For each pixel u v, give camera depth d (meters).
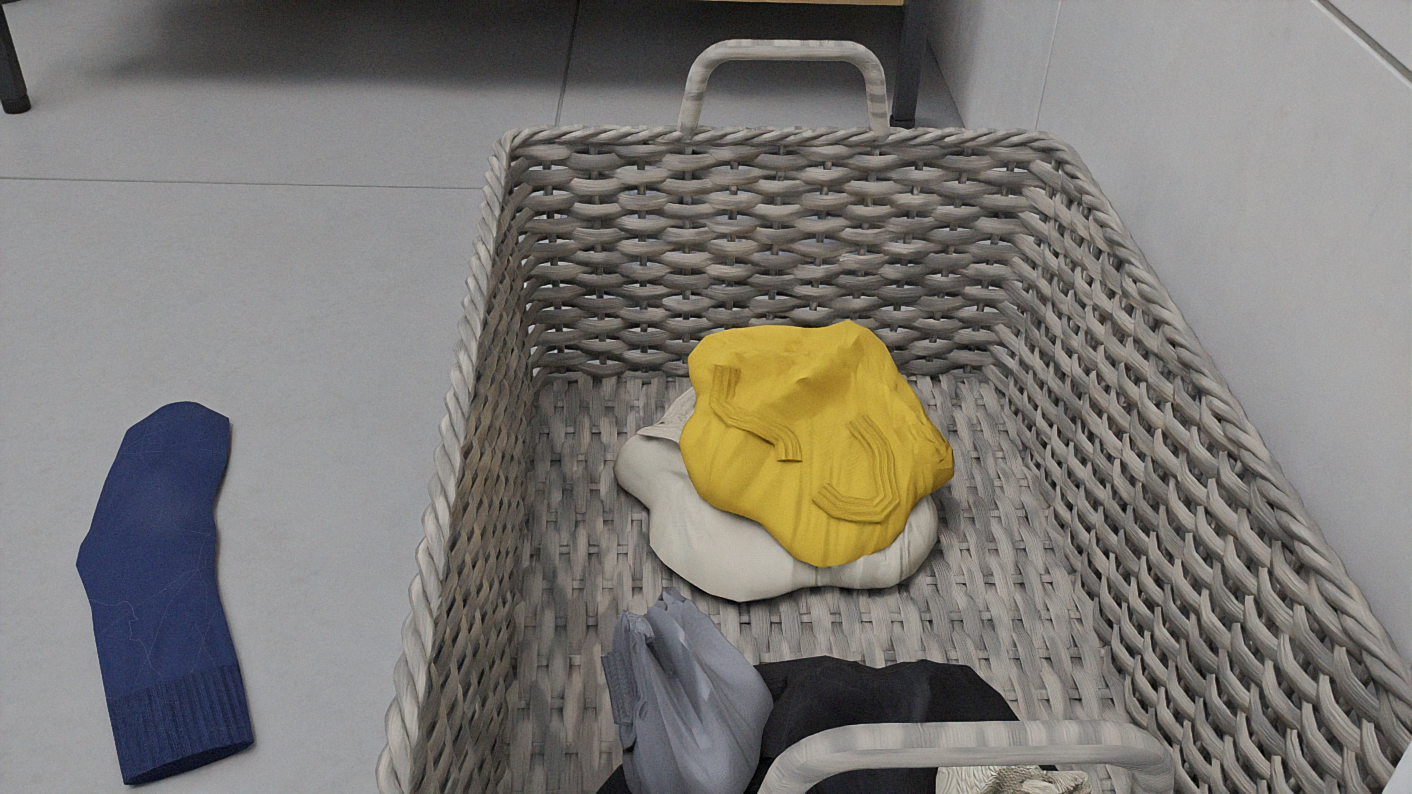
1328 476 0.501
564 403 0.768
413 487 0.714
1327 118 0.506
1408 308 0.449
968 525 0.694
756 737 0.520
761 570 0.636
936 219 0.743
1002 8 0.997
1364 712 0.416
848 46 0.683
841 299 0.769
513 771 0.557
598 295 0.760
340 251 0.917
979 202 0.739
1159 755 0.323
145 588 0.634
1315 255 0.513
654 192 0.913
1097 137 0.774
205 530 0.669
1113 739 0.318
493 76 1.176
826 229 0.739
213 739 0.561
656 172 0.716
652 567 0.658
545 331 0.843
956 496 0.713
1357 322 0.482
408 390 0.787
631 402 0.773
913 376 0.804
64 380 0.784
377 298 0.869
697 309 0.766
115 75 1.152
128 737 0.562
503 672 0.581
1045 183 0.725
